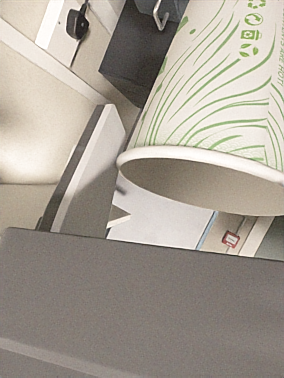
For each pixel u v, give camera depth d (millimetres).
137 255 51
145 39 493
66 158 737
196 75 89
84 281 50
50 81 557
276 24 93
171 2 321
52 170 703
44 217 74
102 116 98
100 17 585
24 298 51
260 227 1620
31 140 584
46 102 573
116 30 512
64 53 508
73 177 81
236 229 1682
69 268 52
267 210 120
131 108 973
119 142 112
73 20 469
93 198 90
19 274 54
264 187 125
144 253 51
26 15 443
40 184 684
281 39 92
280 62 89
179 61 98
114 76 513
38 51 471
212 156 73
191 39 99
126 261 51
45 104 573
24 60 478
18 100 505
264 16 93
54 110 607
